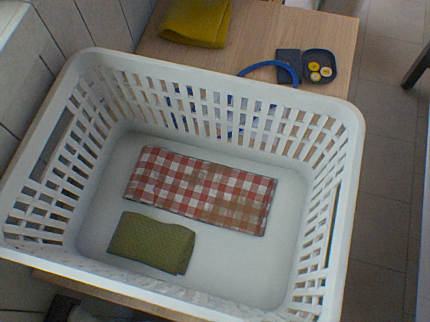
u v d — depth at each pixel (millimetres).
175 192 720
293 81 816
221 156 758
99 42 725
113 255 681
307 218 658
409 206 1613
